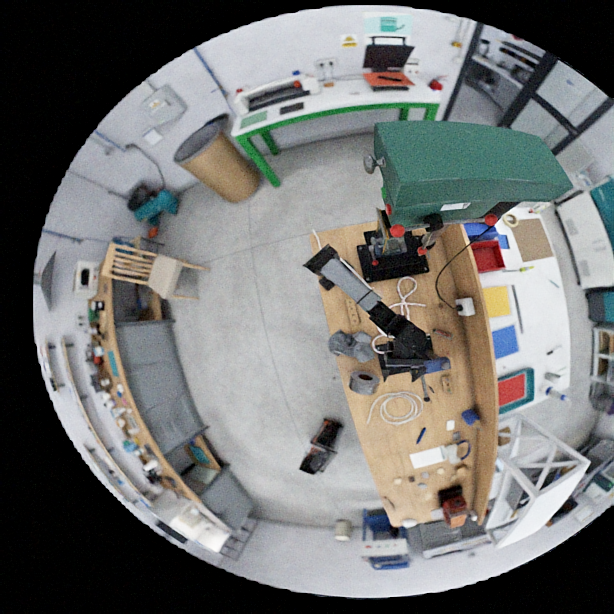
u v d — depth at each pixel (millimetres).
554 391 752
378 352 858
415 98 948
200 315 1825
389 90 956
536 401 856
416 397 875
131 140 589
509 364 871
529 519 294
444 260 897
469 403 867
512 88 1143
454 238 775
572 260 1770
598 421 1601
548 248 888
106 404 756
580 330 1735
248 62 496
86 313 855
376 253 650
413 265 869
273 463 1744
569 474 325
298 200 1850
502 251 894
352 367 886
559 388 855
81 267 683
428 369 658
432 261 898
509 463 579
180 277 1848
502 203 337
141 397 1072
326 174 1857
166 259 1365
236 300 1822
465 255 726
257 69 632
